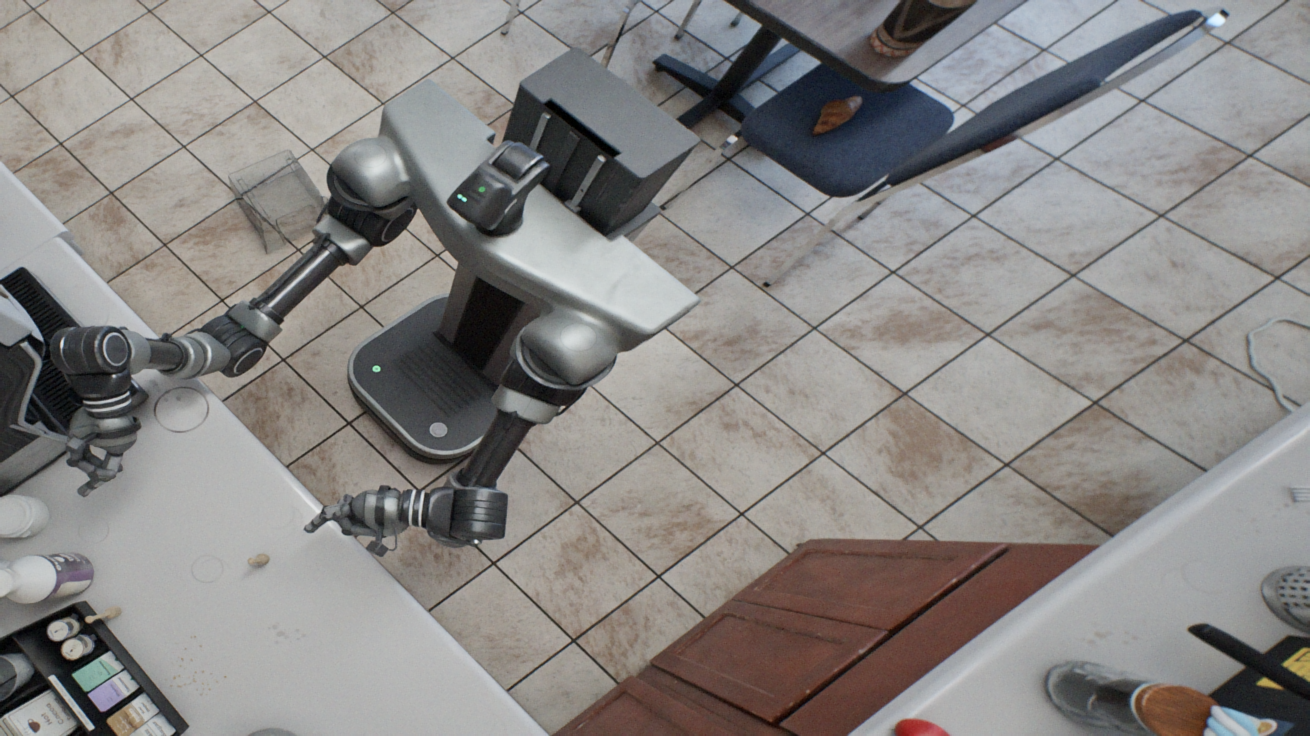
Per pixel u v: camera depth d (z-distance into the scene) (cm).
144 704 103.6
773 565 188.8
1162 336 197.3
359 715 103.8
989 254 207.0
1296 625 97.6
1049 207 209.3
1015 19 226.3
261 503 113.4
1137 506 186.4
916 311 204.2
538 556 194.3
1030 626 100.5
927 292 205.4
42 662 99.2
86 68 251.3
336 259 112.7
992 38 225.3
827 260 210.4
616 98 80.0
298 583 109.6
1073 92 127.1
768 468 195.7
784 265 197.2
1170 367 194.9
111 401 84.1
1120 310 199.9
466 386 182.4
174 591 110.8
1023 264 205.4
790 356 203.6
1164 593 100.3
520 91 82.6
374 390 184.1
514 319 136.1
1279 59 215.6
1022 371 197.4
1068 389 195.3
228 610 109.4
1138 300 200.3
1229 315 197.4
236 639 108.1
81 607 107.9
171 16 254.5
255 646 107.6
